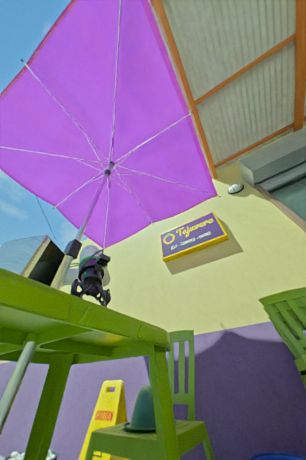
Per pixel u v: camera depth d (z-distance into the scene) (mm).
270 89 2024
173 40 1584
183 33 1667
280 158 1808
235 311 1331
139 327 386
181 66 1725
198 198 1748
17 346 492
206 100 2089
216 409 1020
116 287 2310
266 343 1099
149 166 1591
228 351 1185
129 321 360
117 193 1798
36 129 1260
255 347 1118
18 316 351
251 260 1529
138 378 1392
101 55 973
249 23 1612
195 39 1690
